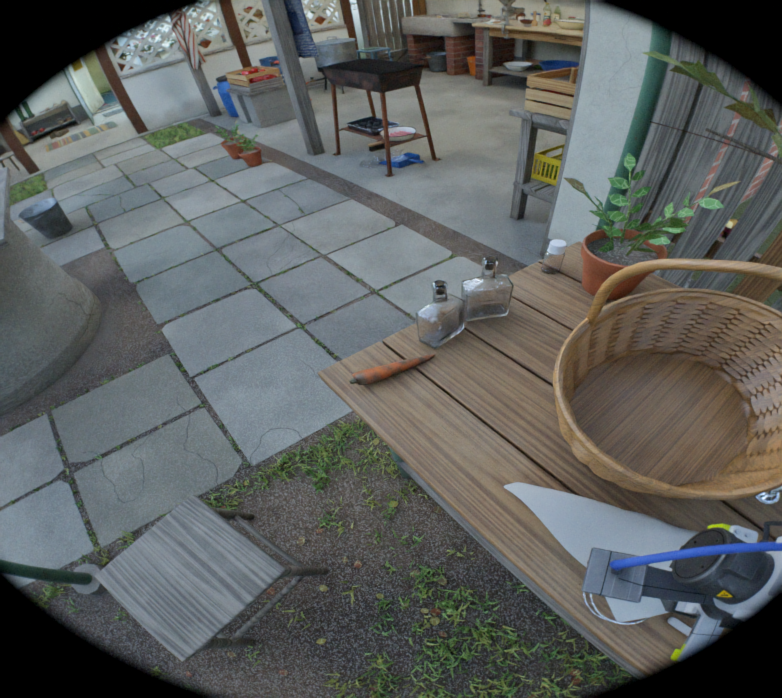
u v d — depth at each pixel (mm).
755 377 572
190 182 2979
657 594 268
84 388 1650
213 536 873
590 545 436
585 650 900
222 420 1484
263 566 821
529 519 509
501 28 3393
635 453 548
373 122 2904
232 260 2182
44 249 2533
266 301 1922
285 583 1088
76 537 1203
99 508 1273
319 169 2894
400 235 2201
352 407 650
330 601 1047
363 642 967
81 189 3199
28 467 1397
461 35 4146
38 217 2432
